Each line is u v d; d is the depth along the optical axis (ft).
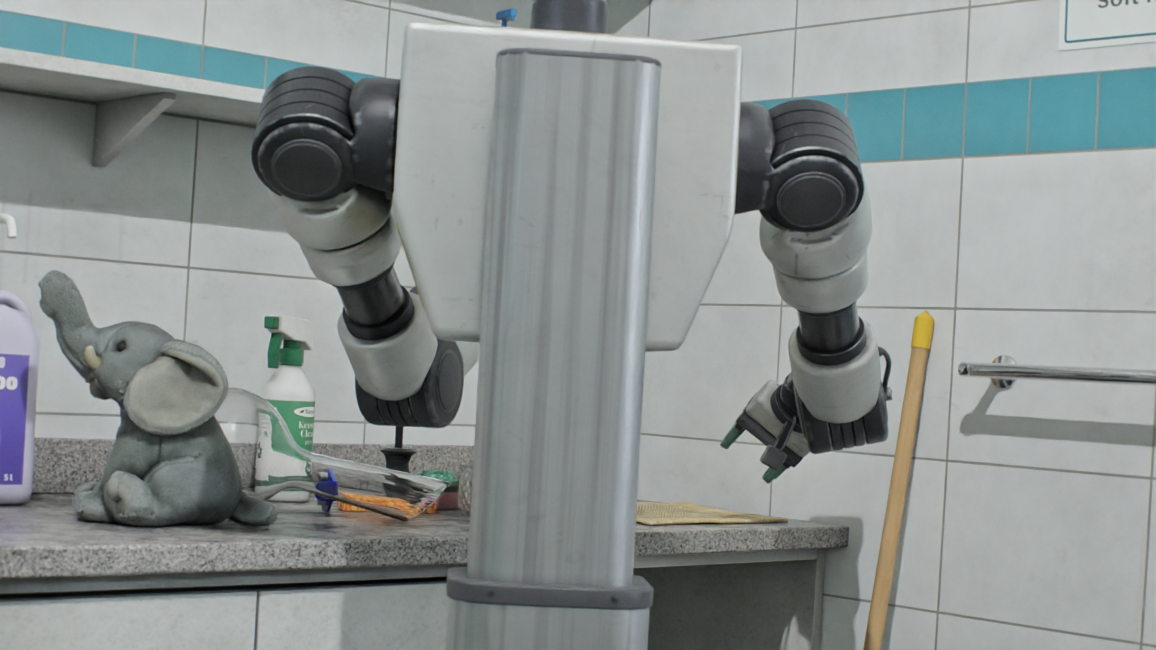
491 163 4.822
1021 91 7.612
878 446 8.073
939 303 7.870
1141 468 7.113
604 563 4.753
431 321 5.072
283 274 8.263
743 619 8.505
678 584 8.822
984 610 7.617
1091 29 7.370
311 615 6.296
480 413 4.784
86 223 7.594
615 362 4.760
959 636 7.702
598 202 4.759
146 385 6.328
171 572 5.842
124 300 7.725
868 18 8.231
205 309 7.994
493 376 4.753
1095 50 7.357
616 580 4.765
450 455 8.844
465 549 6.658
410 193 5.065
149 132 7.781
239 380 8.122
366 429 8.599
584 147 4.758
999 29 7.707
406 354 5.892
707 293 8.880
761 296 8.623
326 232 5.455
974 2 7.807
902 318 8.012
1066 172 7.433
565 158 4.753
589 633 4.698
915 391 7.804
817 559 8.203
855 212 5.511
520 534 4.736
